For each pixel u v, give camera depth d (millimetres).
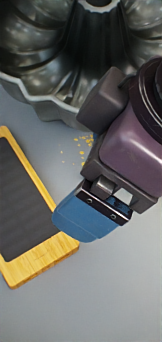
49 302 519
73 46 580
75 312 518
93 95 368
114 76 373
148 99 344
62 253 518
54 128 588
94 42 563
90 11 532
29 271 509
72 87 599
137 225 556
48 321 512
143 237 552
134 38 616
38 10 632
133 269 539
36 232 524
